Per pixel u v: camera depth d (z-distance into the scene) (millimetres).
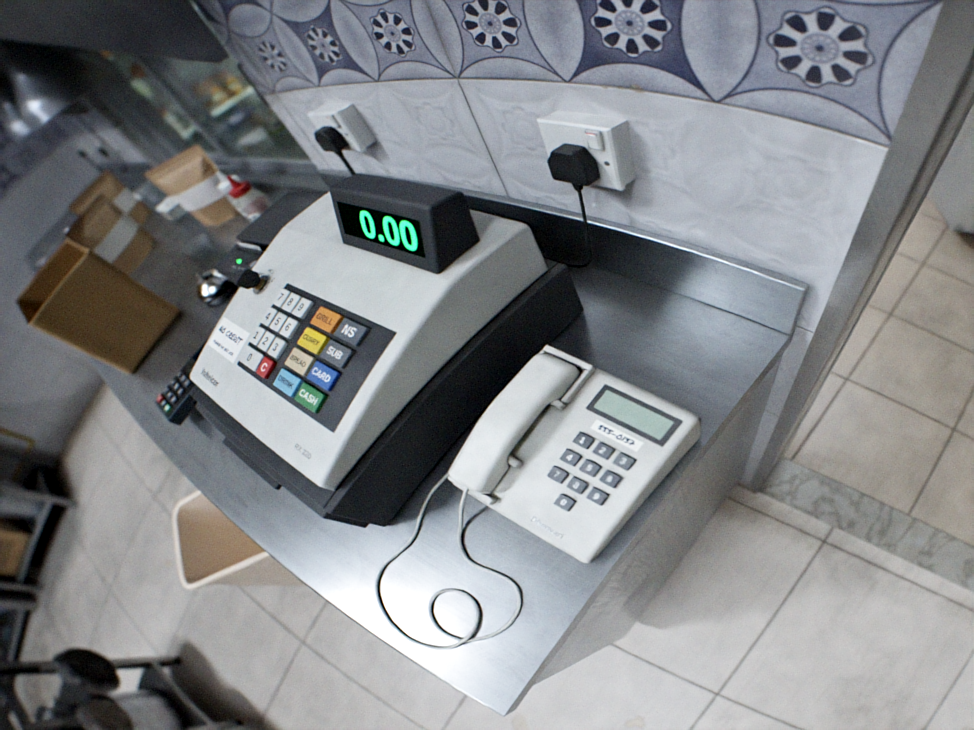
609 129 325
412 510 502
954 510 1433
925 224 1763
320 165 553
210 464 514
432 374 426
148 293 503
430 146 445
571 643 573
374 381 372
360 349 374
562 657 576
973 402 1532
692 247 479
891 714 1275
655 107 308
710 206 418
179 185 512
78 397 1451
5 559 1043
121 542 1351
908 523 1419
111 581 1304
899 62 194
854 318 605
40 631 1202
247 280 376
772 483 1445
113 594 1289
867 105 240
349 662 1283
